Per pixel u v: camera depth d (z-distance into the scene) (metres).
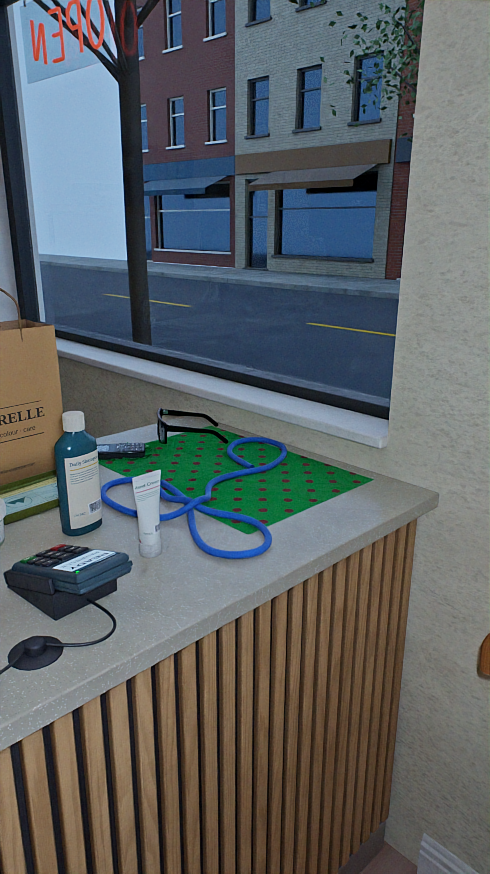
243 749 0.974
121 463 1.285
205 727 0.898
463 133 1.003
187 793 0.904
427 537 1.218
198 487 1.169
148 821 0.857
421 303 1.118
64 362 2.094
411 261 1.114
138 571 0.888
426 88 1.029
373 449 1.264
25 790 0.708
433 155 1.045
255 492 1.148
